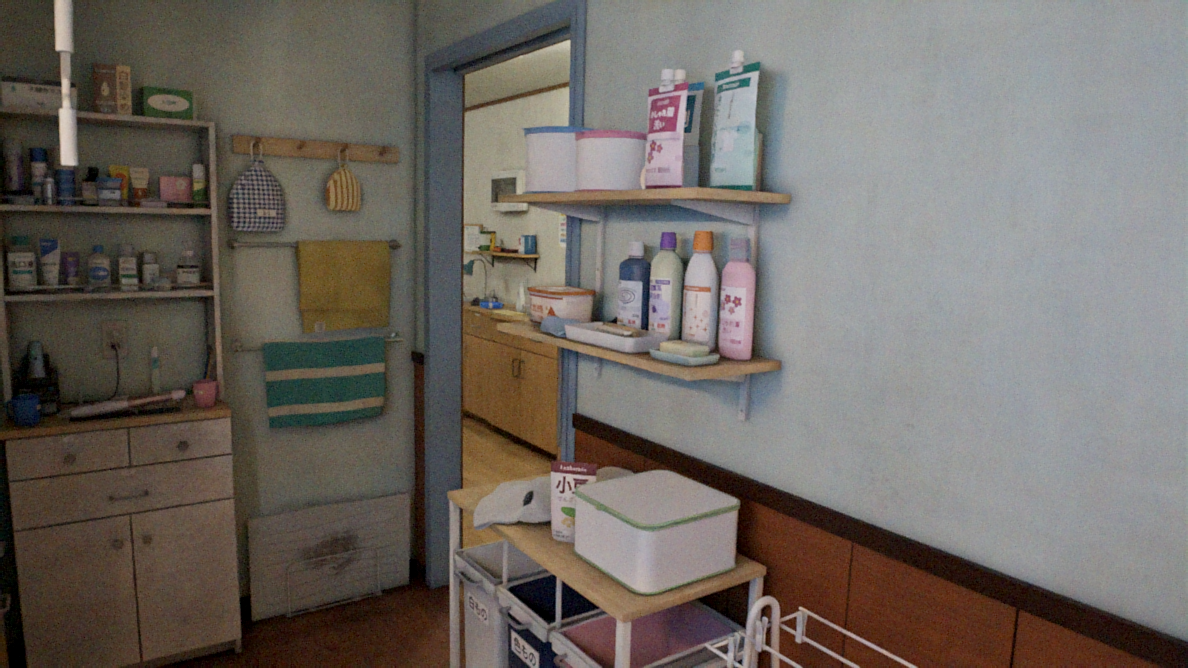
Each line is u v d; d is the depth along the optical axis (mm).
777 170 1605
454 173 3113
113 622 2471
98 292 2480
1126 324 1083
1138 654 1072
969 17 1247
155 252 2695
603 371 2162
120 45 2554
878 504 1445
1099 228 1106
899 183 1373
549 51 4529
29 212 2468
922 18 1316
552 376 5024
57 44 1184
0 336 2314
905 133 1357
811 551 1575
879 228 1412
